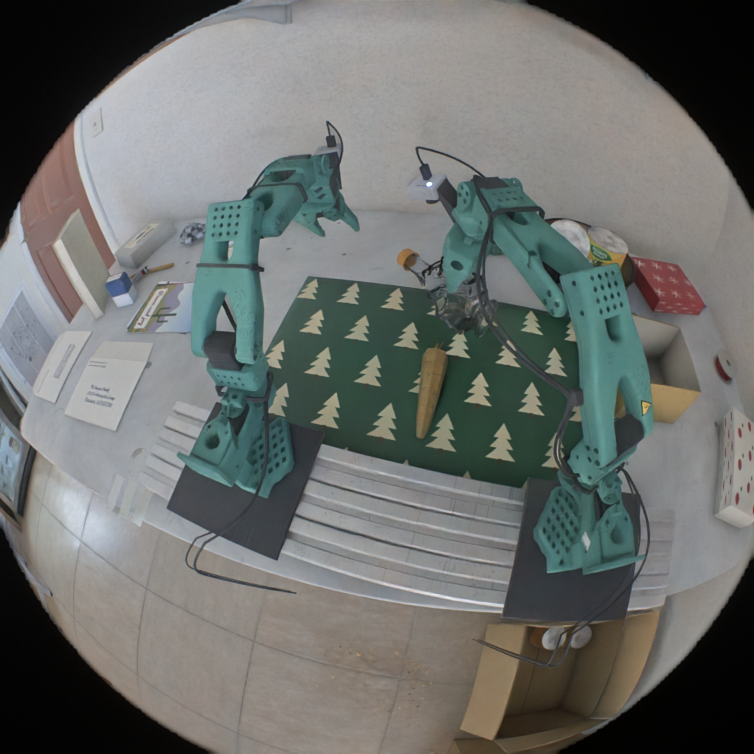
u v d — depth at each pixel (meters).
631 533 0.238
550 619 0.264
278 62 0.458
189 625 0.871
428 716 0.704
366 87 0.508
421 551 0.323
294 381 0.489
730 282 0.482
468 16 0.321
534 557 0.303
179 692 0.688
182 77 0.452
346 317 0.550
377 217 0.714
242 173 0.704
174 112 0.541
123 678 0.632
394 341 0.519
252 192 0.328
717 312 0.560
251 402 0.348
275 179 0.348
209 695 0.711
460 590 0.297
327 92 0.523
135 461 0.426
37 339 1.272
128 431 0.454
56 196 0.701
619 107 0.388
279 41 0.409
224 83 0.492
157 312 0.592
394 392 0.472
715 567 0.269
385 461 0.376
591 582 0.278
